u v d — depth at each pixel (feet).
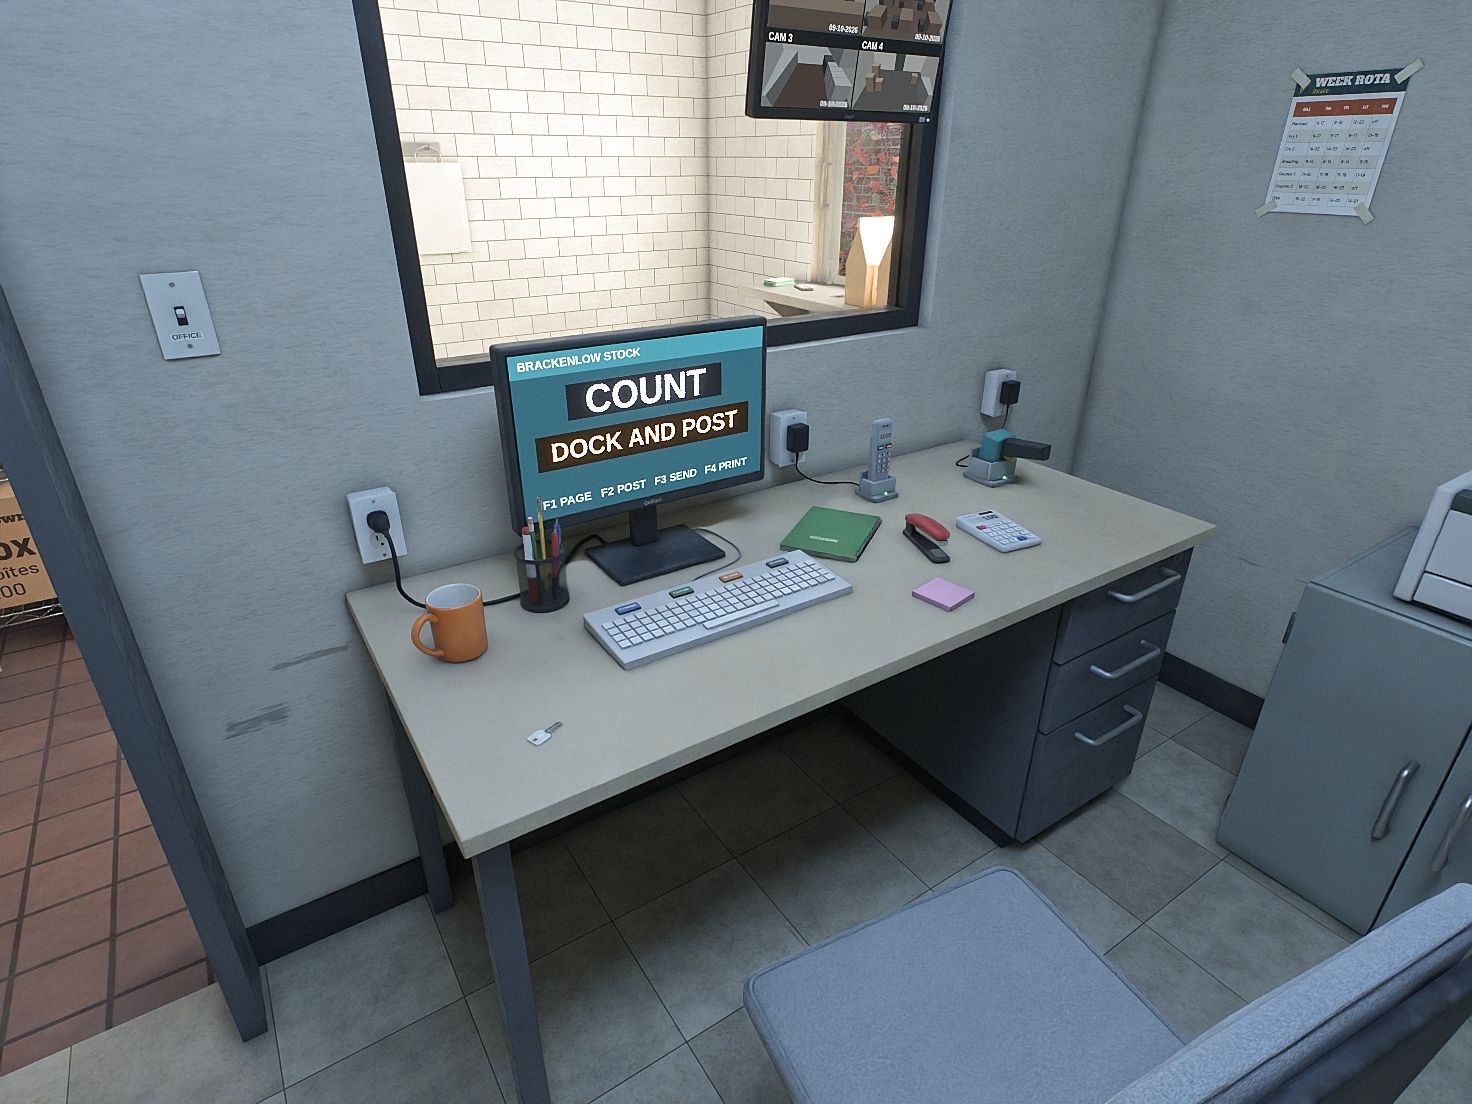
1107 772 6.221
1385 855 5.149
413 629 3.797
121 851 6.021
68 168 3.340
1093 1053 3.151
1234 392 6.801
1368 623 4.915
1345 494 6.299
